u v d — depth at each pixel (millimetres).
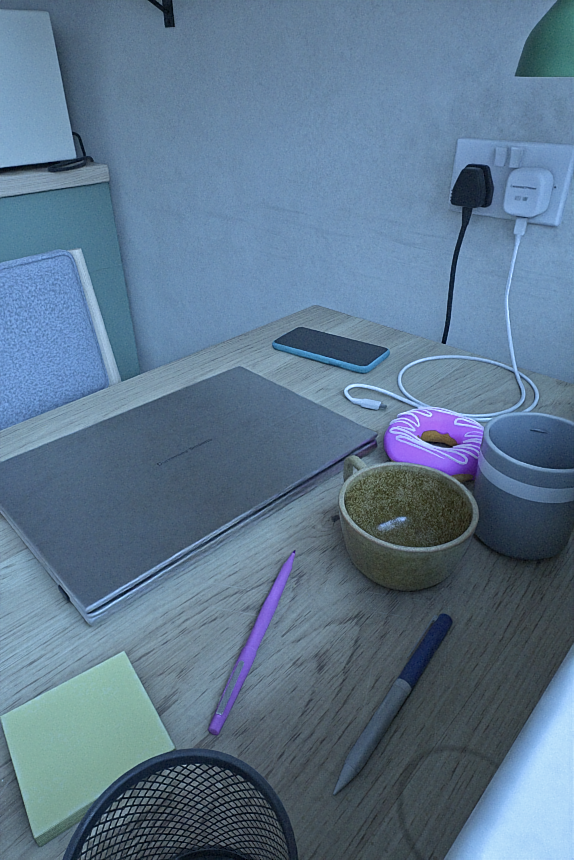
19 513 464
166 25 960
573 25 391
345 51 760
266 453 533
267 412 596
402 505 460
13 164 1106
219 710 330
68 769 302
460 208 729
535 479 391
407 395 659
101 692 340
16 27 1027
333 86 793
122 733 318
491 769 310
